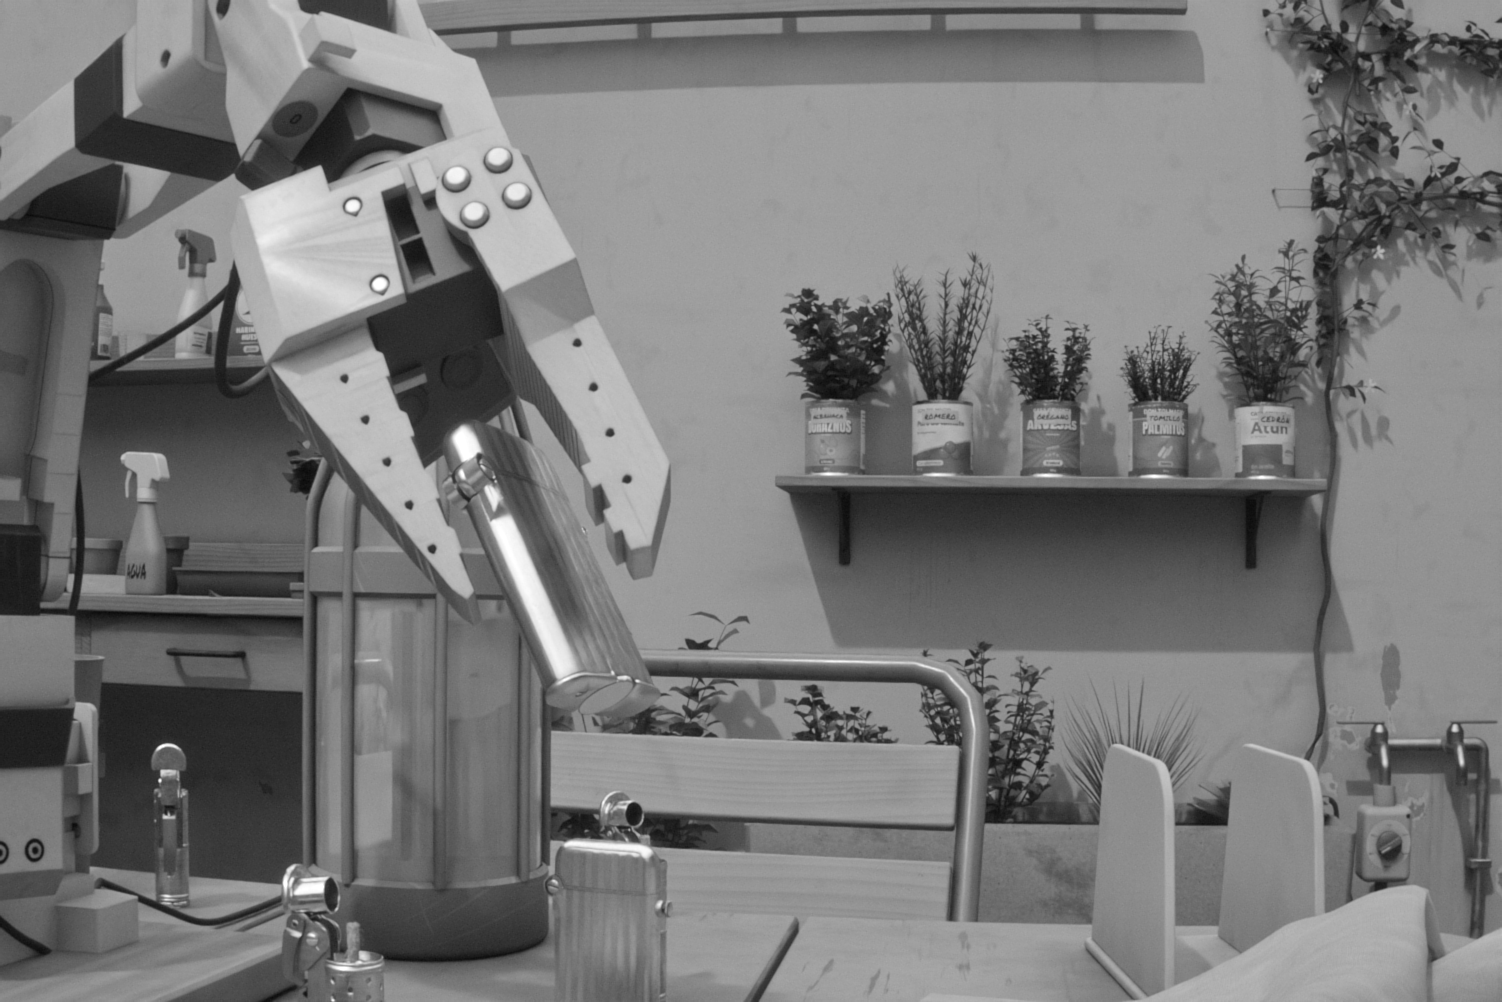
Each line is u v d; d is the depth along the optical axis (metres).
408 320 0.348
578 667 0.314
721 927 0.717
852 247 2.824
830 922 0.731
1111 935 0.631
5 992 0.469
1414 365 2.679
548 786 0.695
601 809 0.579
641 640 2.851
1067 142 2.778
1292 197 2.719
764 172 2.851
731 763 1.223
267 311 0.335
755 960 0.651
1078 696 2.742
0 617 0.480
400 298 0.337
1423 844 2.646
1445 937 0.675
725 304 2.852
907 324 2.806
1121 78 2.768
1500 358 2.657
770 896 1.167
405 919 0.629
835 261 2.827
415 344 0.357
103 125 0.406
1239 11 2.742
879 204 2.820
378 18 0.388
